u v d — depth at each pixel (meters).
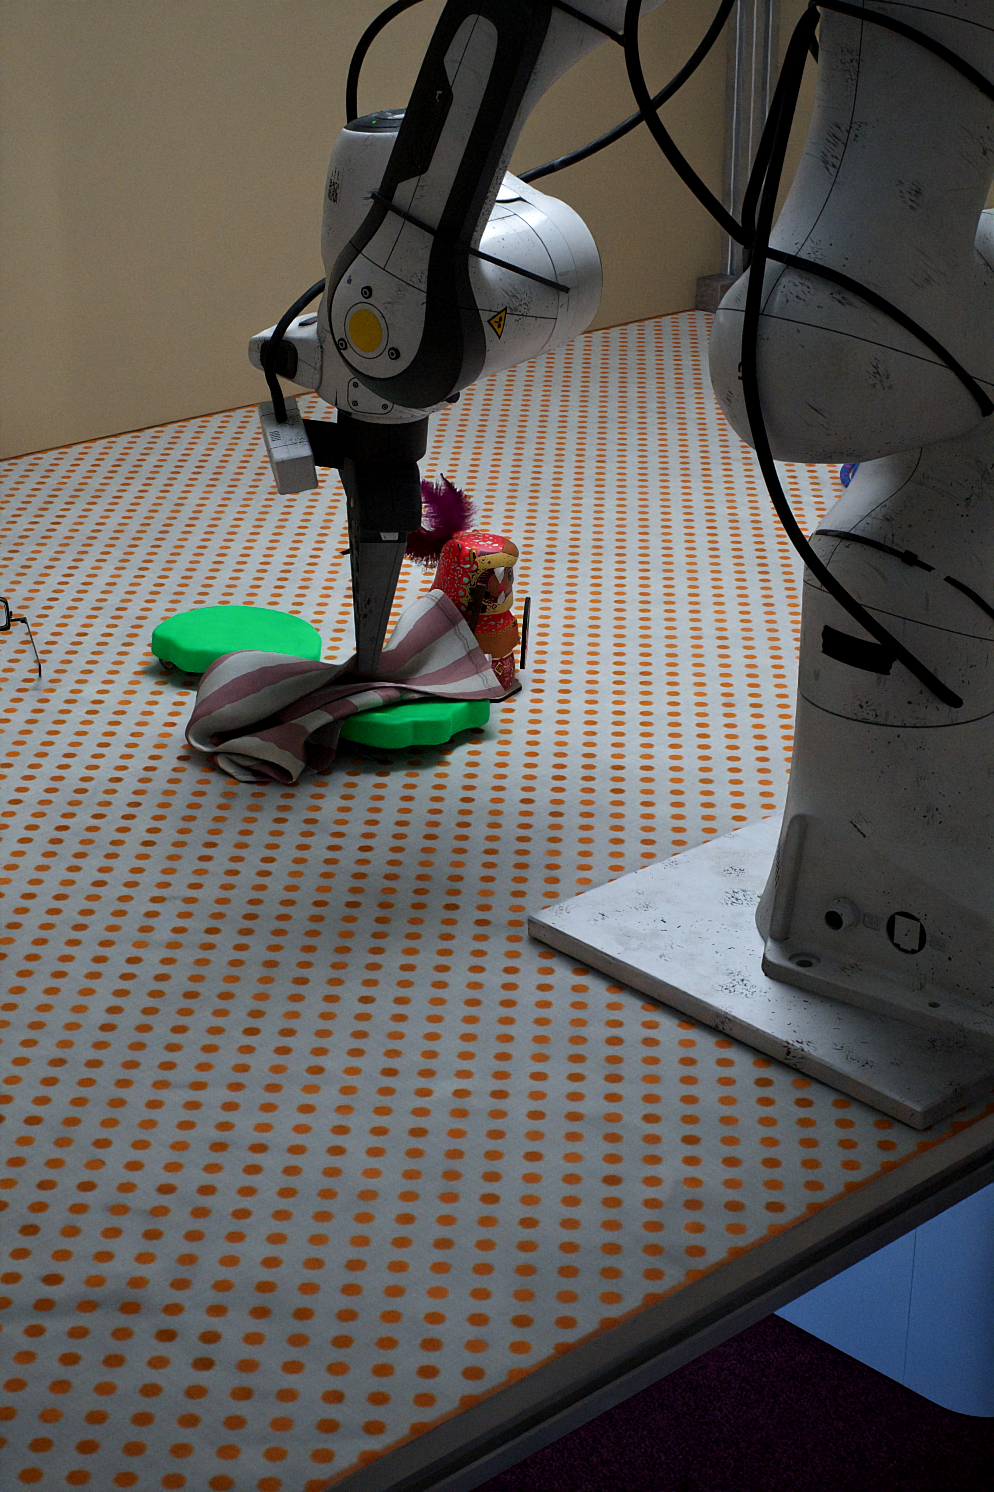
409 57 2.456
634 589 1.955
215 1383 1.040
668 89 1.482
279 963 1.383
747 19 2.717
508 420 2.403
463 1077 1.270
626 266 2.743
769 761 1.644
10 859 1.503
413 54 2.459
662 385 2.525
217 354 2.405
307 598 1.934
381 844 1.525
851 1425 2.457
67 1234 1.140
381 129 1.459
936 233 1.181
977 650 1.287
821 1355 2.561
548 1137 1.218
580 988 1.357
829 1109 1.242
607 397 2.482
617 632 1.867
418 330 1.375
